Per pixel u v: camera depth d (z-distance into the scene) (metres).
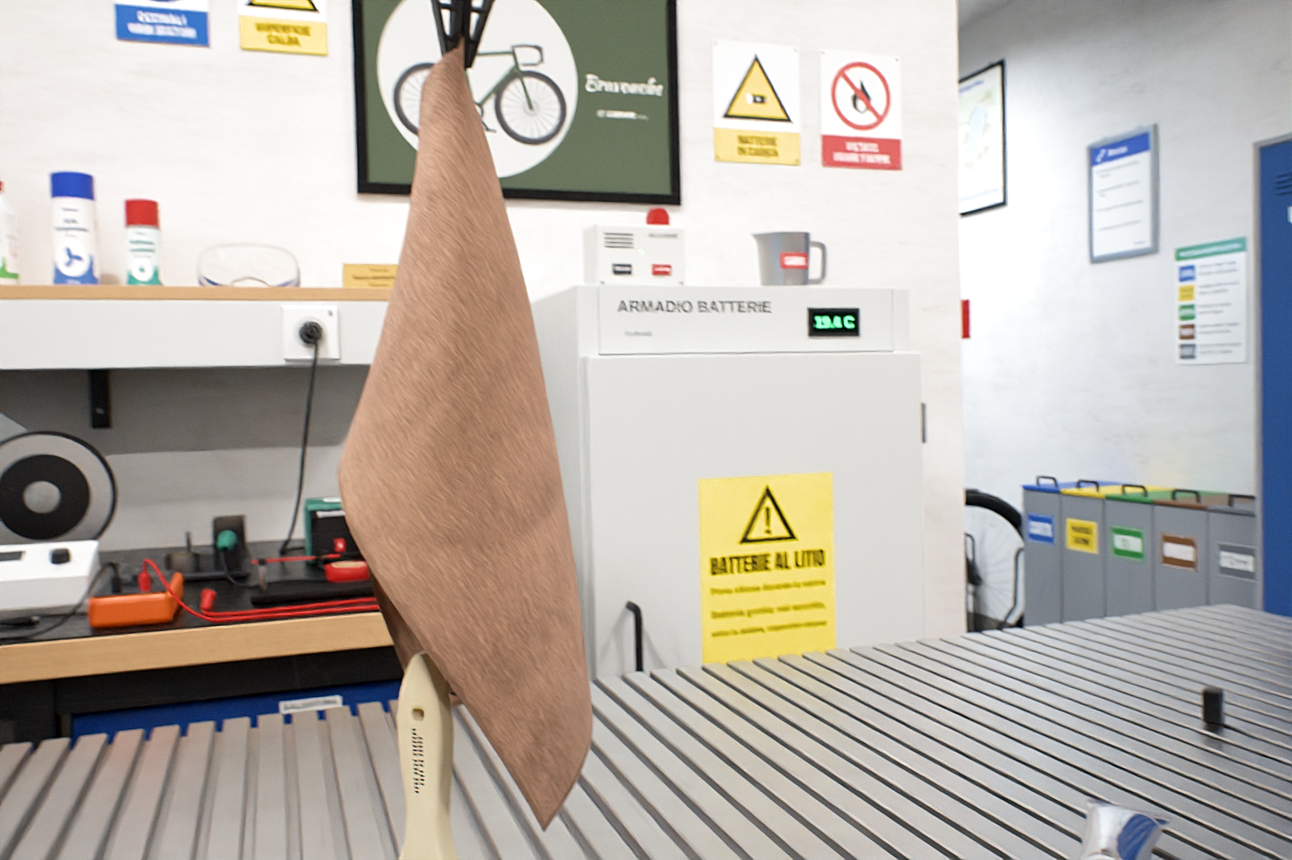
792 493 1.745
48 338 1.579
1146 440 3.995
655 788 0.850
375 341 1.735
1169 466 3.897
